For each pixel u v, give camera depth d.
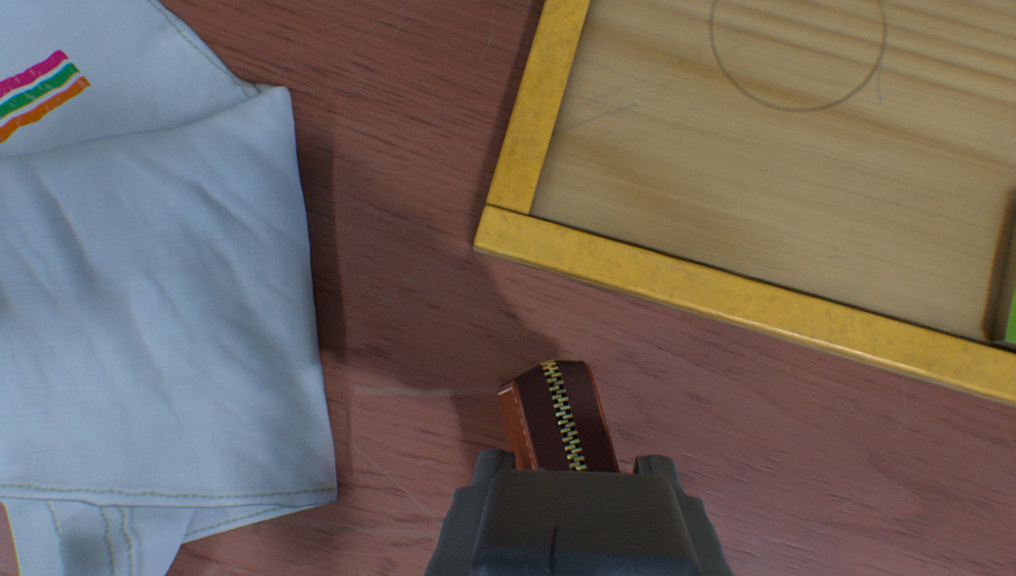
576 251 0.327
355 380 0.327
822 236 0.341
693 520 0.207
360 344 0.329
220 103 0.332
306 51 0.349
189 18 0.349
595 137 0.343
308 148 0.342
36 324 0.316
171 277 0.316
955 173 0.348
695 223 0.339
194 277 0.314
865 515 0.328
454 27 0.354
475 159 0.344
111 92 0.339
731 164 0.344
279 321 0.312
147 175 0.315
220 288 0.312
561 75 0.339
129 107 0.338
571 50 0.341
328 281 0.333
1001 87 0.355
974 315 0.338
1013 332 0.328
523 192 0.330
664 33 0.353
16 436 0.310
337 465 0.321
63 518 0.304
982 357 0.327
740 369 0.335
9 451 0.309
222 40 0.348
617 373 0.332
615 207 0.339
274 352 0.311
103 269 0.319
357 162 0.342
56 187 0.316
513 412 0.259
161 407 0.310
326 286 0.332
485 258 0.338
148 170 0.315
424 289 0.334
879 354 0.325
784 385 0.335
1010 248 0.341
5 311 0.317
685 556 0.116
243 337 0.311
